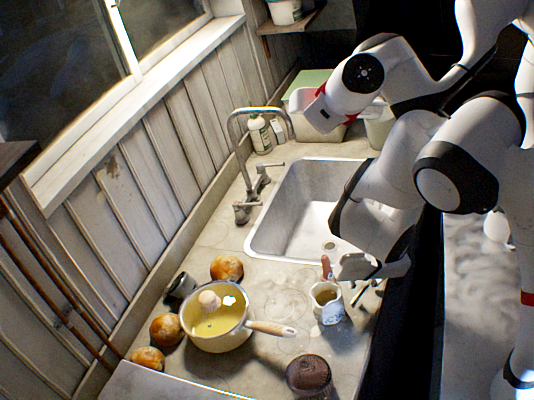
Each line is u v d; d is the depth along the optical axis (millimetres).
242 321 1101
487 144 524
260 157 1796
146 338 1216
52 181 1016
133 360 1094
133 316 1215
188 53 1485
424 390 1747
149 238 1307
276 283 1275
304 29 1742
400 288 1697
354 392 956
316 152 1733
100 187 1107
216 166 1623
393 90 765
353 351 1044
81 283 1059
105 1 1181
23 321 879
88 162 1054
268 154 1799
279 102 2053
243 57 1761
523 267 569
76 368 1029
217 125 1620
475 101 586
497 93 580
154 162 1310
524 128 569
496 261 1116
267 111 1309
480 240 1189
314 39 2512
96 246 1101
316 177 1748
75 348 1027
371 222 913
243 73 1771
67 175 1018
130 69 1327
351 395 951
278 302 1220
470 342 956
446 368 924
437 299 1713
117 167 1166
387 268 1103
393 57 735
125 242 1210
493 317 987
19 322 867
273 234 1578
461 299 1059
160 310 1290
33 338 903
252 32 1816
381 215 924
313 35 2233
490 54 736
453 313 1035
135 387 810
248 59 1801
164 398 780
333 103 824
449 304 1059
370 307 1133
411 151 633
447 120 587
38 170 1036
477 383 864
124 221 1198
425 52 3068
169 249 1365
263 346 1118
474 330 978
